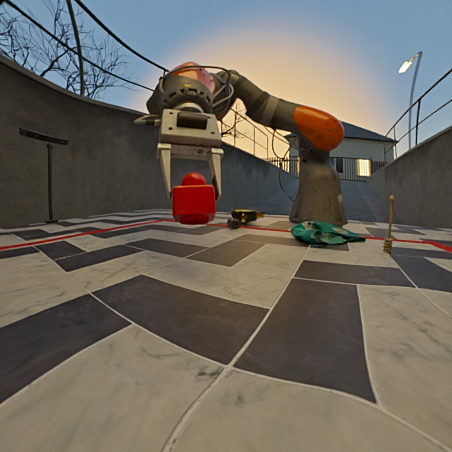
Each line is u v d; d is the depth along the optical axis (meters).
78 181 1.566
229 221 0.623
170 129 0.273
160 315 0.161
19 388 0.078
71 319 0.126
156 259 0.313
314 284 0.228
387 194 4.533
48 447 0.060
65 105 1.297
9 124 1.063
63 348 0.097
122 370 0.090
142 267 0.274
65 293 0.164
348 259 0.315
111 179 1.931
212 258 0.329
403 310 0.143
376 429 0.065
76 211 1.584
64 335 0.107
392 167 3.908
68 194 1.480
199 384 0.090
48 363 0.087
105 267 0.259
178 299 0.192
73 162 1.476
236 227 0.607
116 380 0.082
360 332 0.127
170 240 0.448
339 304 0.176
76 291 0.174
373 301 0.170
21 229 0.513
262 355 0.117
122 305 0.168
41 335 0.105
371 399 0.074
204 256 0.338
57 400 0.072
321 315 0.161
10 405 0.072
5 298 0.146
